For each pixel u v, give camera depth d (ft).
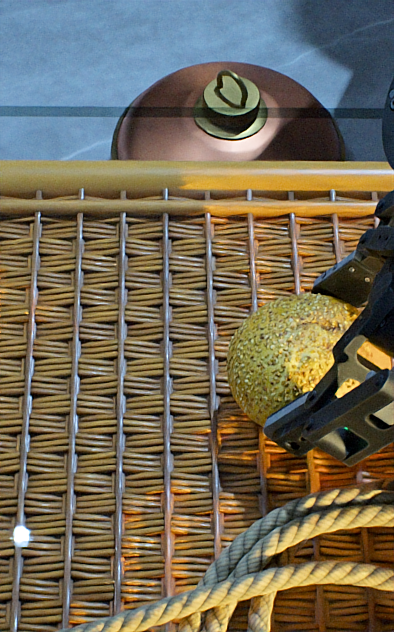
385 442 2.064
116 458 2.361
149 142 4.675
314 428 2.100
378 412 2.019
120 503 2.313
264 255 2.620
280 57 5.241
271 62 5.225
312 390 2.169
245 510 2.326
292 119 4.713
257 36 5.300
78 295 2.545
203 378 2.463
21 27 5.296
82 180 2.686
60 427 2.409
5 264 2.595
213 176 2.696
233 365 2.336
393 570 2.175
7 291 2.562
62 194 2.689
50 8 5.357
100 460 2.368
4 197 2.683
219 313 2.542
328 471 2.368
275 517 2.197
